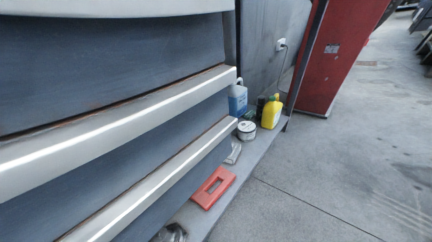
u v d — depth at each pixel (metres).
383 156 1.100
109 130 0.146
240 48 1.081
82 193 0.176
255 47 1.395
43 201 0.155
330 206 0.841
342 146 1.185
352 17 1.016
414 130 1.292
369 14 0.981
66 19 0.126
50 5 0.102
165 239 0.513
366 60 2.628
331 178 0.973
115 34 0.149
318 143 1.218
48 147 0.123
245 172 0.807
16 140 0.129
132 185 0.226
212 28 0.235
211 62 0.257
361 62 2.583
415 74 2.077
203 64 0.244
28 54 0.119
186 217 0.642
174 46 0.196
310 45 0.868
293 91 1.067
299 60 1.285
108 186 0.194
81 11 0.111
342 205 0.845
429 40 2.473
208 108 0.295
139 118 0.163
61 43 0.128
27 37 0.117
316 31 0.823
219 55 0.267
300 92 1.438
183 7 0.162
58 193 0.160
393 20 4.901
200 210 0.661
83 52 0.137
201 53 0.234
